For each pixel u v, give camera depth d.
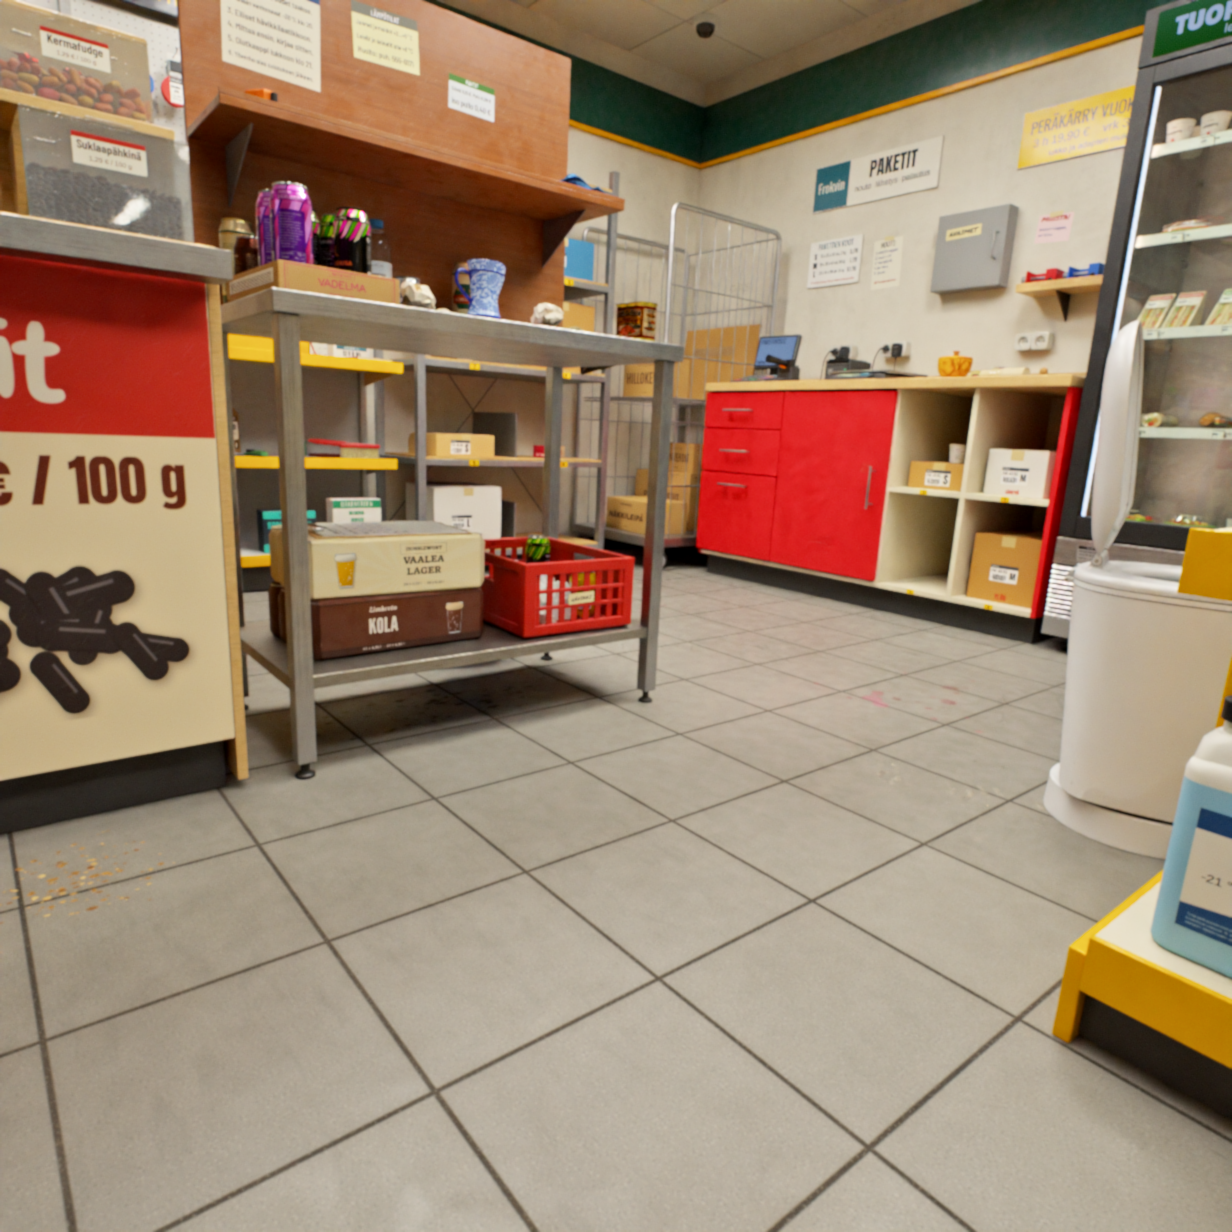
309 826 1.328
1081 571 1.405
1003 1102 0.831
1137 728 1.336
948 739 1.865
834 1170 0.745
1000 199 3.280
